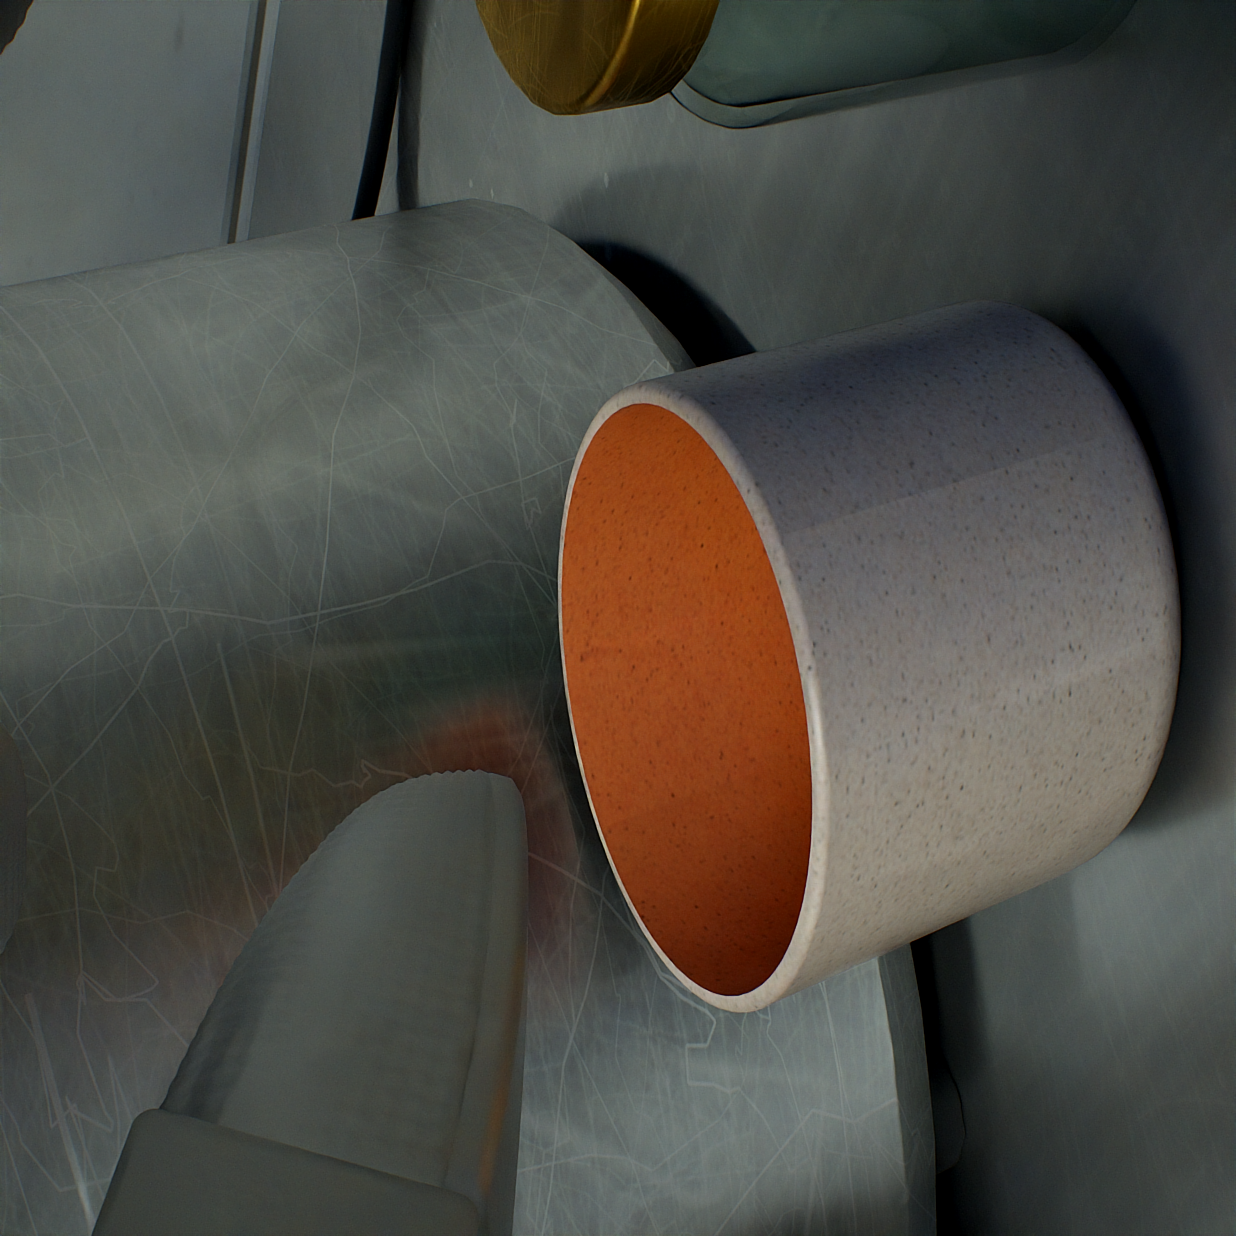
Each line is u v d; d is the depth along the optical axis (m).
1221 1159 0.334
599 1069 0.342
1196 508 0.314
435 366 0.387
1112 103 0.316
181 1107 0.080
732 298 0.423
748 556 0.362
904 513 0.289
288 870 0.325
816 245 0.393
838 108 0.379
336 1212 0.074
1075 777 0.308
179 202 0.680
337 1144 0.078
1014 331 0.320
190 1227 0.072
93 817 0.316
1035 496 0.300
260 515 0.353
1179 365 0.312
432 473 0.369
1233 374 0.303
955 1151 0.399
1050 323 0.325
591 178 0.468
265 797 0.328
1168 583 0.310
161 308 0.393
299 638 0.342
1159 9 0.304
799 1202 0.363
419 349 0.390
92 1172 0.301
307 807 0.330
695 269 0.434
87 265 0.679
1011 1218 0.389
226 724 0.330
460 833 0.095
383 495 0.363
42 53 0.610
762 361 0.308
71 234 0.666
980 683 0.291
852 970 0.369
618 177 0.457
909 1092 0.380
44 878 0.309
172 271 0.413
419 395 0.381
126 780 0.320
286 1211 0.074
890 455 0.293
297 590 0.346
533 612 0.360
